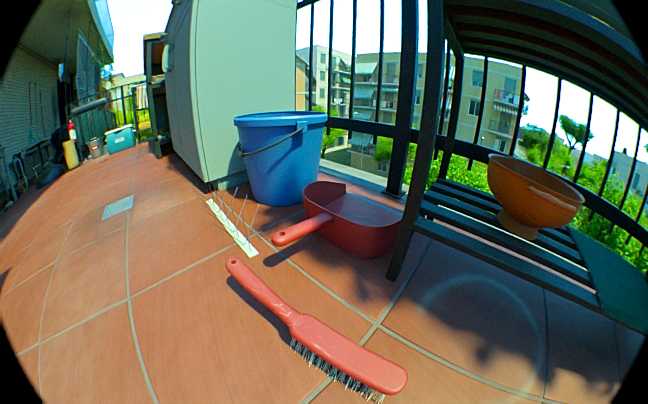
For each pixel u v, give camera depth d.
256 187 0.549
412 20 0.387
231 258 0.274
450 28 0.183
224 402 0.143
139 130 1.983
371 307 0.290
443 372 0.179
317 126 0.498
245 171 0.706
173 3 0.366
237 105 0.578
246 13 0.445
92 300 0.189
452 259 0.378
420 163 0.236
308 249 0.413
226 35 0.442
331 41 0.620
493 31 0.167
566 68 0.122
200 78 0.450
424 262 0.376
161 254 0.353
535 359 0.137
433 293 0.305
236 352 0.209
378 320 0.269
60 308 0.122
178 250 0.373
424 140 0.222
